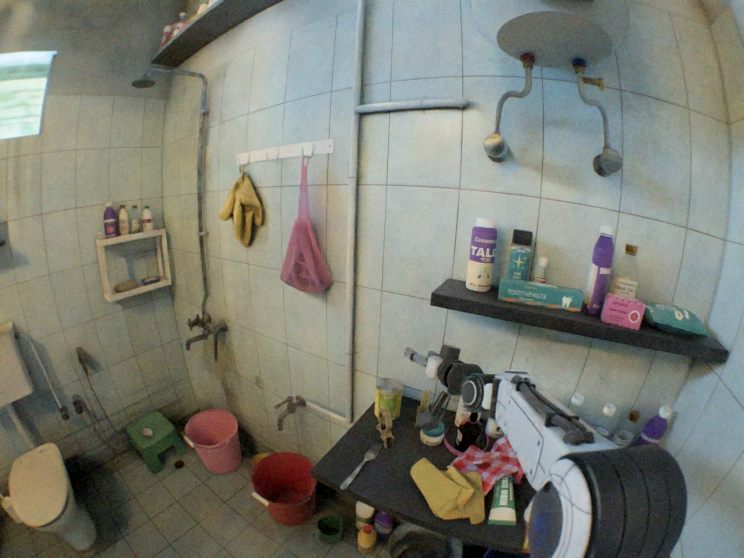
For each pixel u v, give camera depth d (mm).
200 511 1080
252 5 765
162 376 1576
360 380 994
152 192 1353
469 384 336
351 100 761
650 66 358
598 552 54
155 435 1302
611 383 596
